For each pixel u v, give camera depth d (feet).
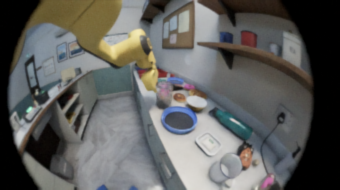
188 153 0.899
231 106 1.534
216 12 1.112
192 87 2.432
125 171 2.552
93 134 3.914
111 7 0.224
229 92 1.598
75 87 3.795
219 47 1.063
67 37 3.453
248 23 0.677
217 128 1.224
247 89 1.161
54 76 4.150
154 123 1.366
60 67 4.256
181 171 0.699
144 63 1.234
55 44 2.947
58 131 2.263
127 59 0.927
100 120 5.022
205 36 1.848
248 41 0.611
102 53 0.649
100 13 0.209
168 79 3.202
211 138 1.049
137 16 5.271
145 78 1.216
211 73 2.017
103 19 0.254
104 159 2.811
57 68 4.087
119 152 3.323
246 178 0.368
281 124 0.376
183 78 3.203
